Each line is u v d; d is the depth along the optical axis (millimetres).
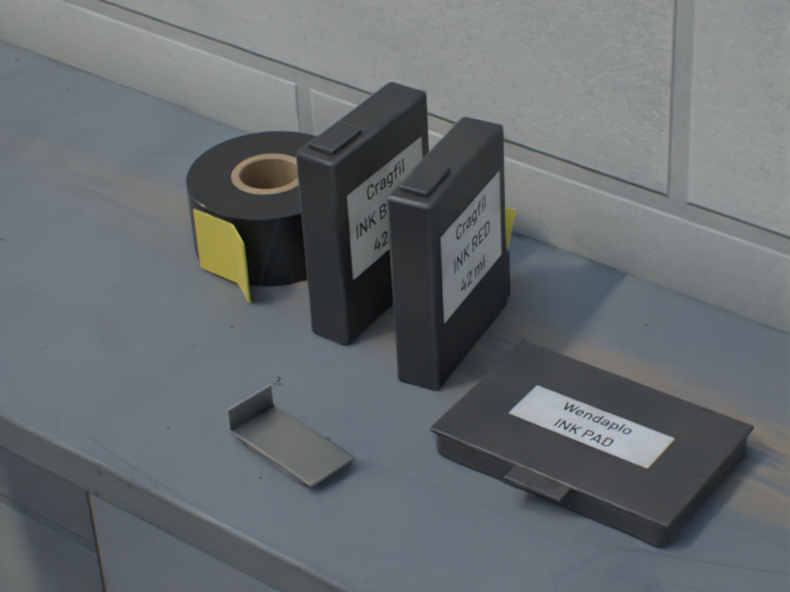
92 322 847
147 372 817
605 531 727
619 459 739
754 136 782
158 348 830
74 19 1011
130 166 948
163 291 863
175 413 794
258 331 836
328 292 813
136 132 973
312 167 781
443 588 707
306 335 833
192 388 807
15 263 886
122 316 849
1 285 872
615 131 824
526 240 882
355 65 901
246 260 856
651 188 828
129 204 921
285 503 748
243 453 772
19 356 830
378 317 839
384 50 885
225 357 823
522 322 833
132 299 859
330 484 755
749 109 777
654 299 842
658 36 786
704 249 826
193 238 882
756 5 751
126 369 819
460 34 851
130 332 840
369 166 796
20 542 1324
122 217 912
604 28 801
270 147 889
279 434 771
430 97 881
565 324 831
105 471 771
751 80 769
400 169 816
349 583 711
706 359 807
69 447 781
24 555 1329
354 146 784
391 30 876
